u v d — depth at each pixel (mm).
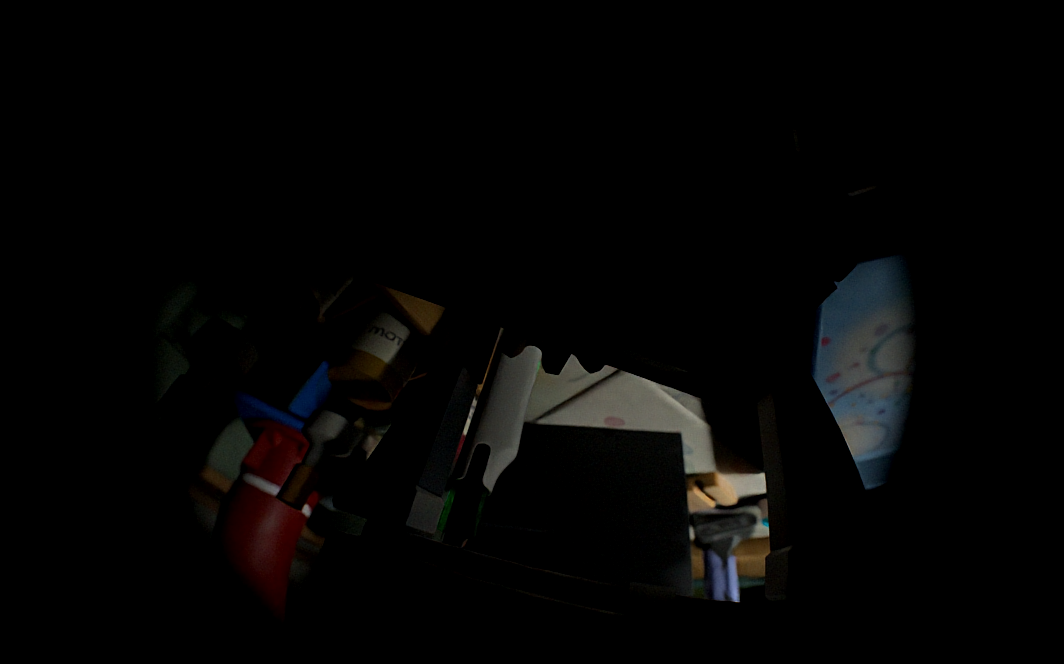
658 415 335
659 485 309
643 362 94
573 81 53
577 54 77
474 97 58
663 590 64
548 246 75
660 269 74
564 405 355
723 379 92
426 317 248
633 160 59
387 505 88
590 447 353
